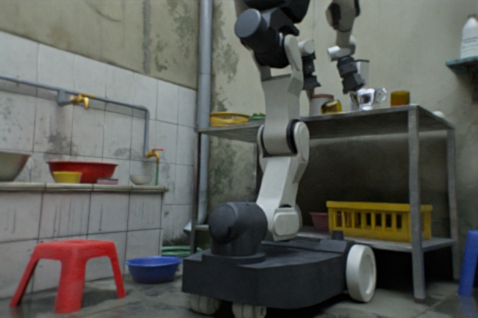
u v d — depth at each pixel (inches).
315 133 93.29
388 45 95.64
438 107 88.06
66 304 56.10
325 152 102.52
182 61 127.45
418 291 64.20
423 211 76.72
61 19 99.02
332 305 60.54
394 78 94.05
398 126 82.25
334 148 101.15
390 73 94.70
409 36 93.08
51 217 69.86
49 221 69.61
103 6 107.56
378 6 98.05
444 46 88.66
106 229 77.29
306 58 80.29
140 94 114.62
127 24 112.72
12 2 91.47
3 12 90.03
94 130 103.54
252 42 59.77
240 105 120.61
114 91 108.39
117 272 63.17
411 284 78.06
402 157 91.34
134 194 82.17
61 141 97.22
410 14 93.49
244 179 117.22
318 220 88.48
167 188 87.92
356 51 100.15
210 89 126.96
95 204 75.77
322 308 58.75
